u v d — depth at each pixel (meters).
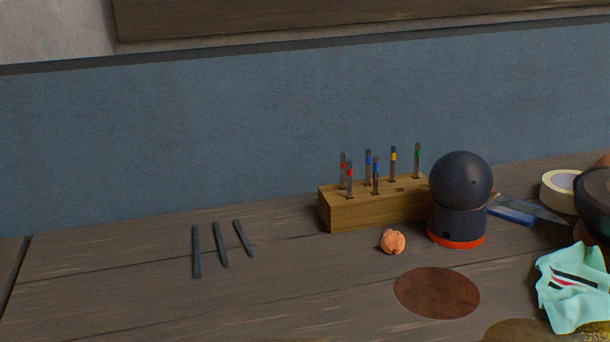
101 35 0.857
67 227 0.971
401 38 0.989
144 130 0.936
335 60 0.973
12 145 0.889
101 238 0.929
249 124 0.980
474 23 1.015
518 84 1.094
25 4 0.813
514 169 1.129
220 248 0.876
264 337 0.698
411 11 0.950
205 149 0.978
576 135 1.185
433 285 0.784
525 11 1.032
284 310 0.745
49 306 0.768
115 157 0.942
